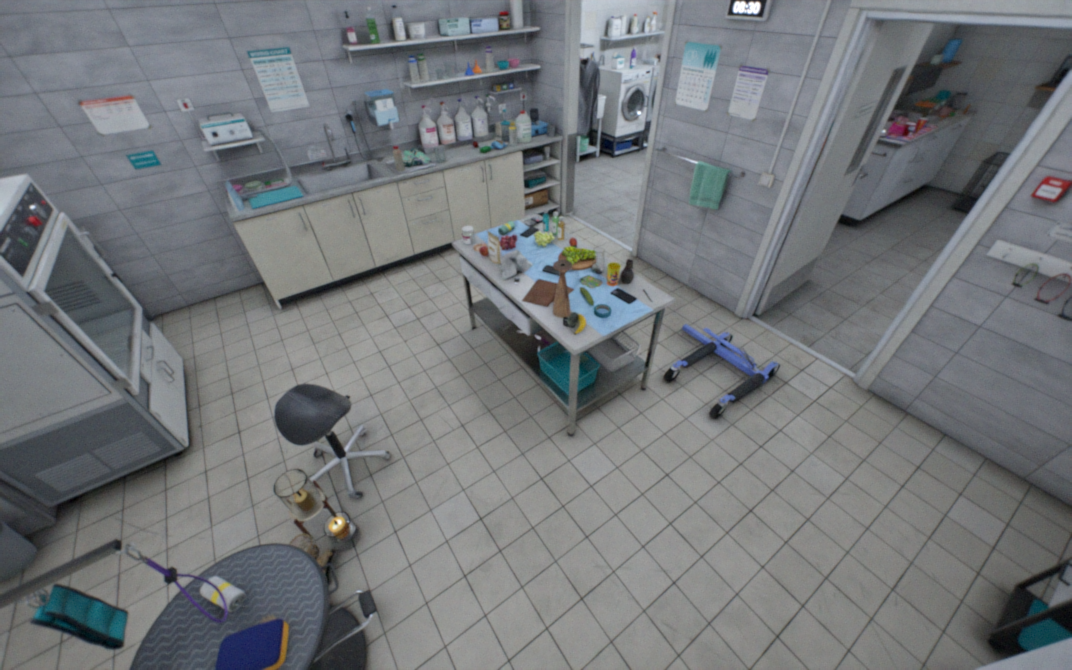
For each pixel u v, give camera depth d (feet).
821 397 9.377
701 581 6.645
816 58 7.892
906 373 8.730
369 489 7.963
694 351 10.583
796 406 9.204
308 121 11.851
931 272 7.731
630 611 6.360
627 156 21.482
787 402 9.293
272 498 7.872
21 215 6.584
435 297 12.597
